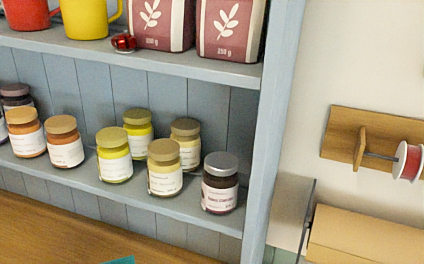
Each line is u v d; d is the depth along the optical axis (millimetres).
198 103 747
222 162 630
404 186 687
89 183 737
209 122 760
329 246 667
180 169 684
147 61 533
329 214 682
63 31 660
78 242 1004
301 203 796
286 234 856
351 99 644
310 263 693
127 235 1034
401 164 577
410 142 630
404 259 625
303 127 705
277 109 536
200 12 515
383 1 553
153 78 758
